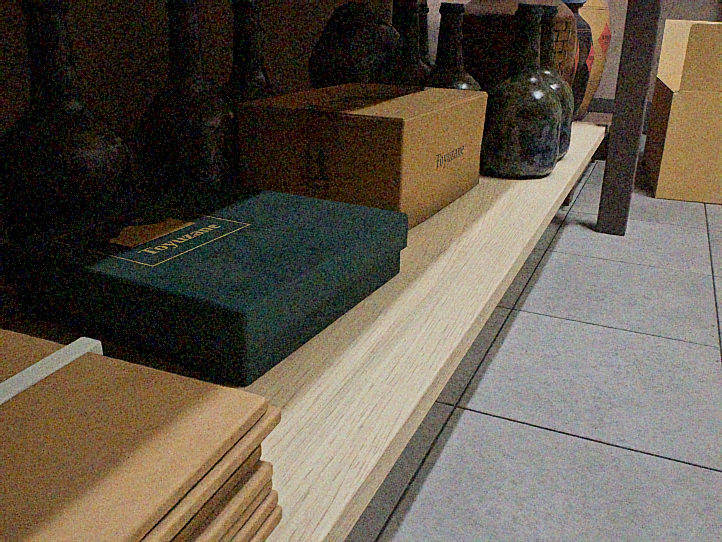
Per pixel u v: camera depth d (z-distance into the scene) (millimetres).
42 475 222
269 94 803
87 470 225
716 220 1493
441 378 433
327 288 457
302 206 573
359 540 579
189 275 424
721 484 652
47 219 551
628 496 635
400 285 553
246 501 266
